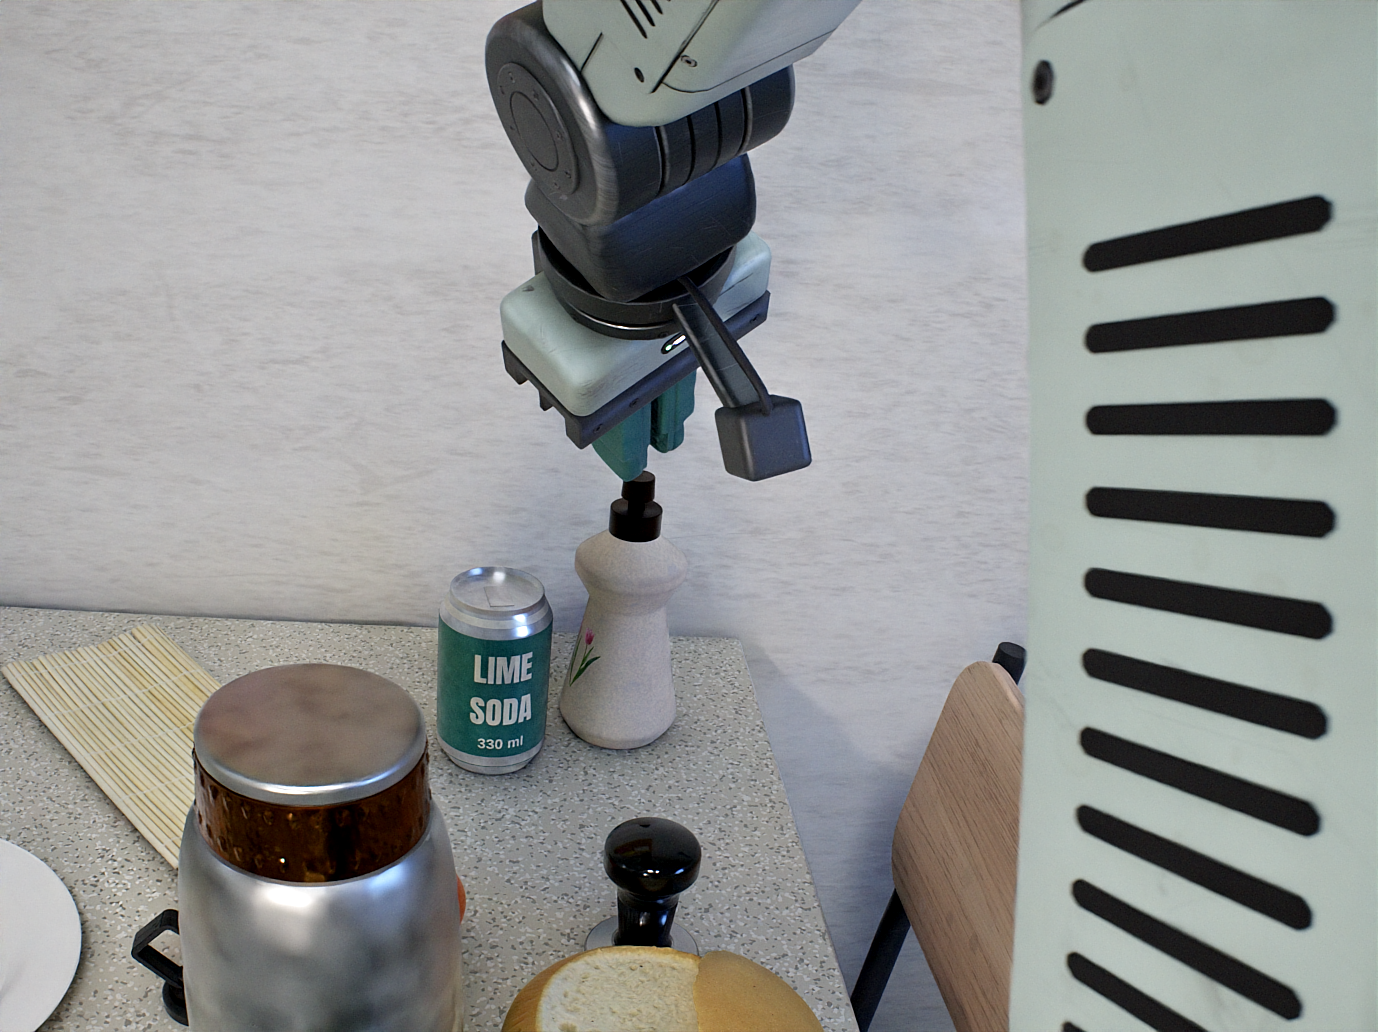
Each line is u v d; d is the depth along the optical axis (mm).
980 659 1077
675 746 880
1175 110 104
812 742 1088
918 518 1017
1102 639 117
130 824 737
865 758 1101
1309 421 91
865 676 1068
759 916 737
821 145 893
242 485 937
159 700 842
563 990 595
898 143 899
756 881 764
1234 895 98
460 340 916
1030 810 129
